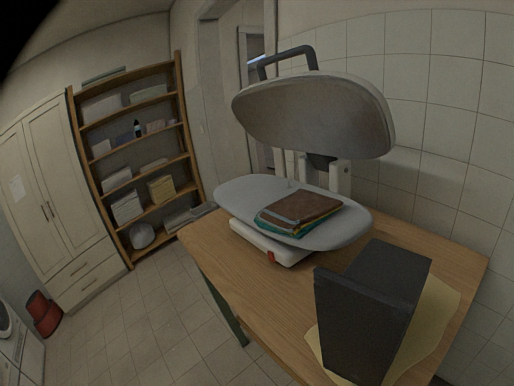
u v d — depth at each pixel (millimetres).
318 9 497
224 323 1404
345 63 596
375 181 808
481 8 270
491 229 615
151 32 952
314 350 425
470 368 958
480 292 747
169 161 1751
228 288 544
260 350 1274
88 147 1102
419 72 489
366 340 266
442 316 485
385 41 477
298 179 1077
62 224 963
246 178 779
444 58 423
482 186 570
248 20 1313
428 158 634
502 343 773
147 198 1978
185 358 1175
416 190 722
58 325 1102
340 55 585
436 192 679
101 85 784
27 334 643
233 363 1193
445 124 541
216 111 1405
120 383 937
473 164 554
